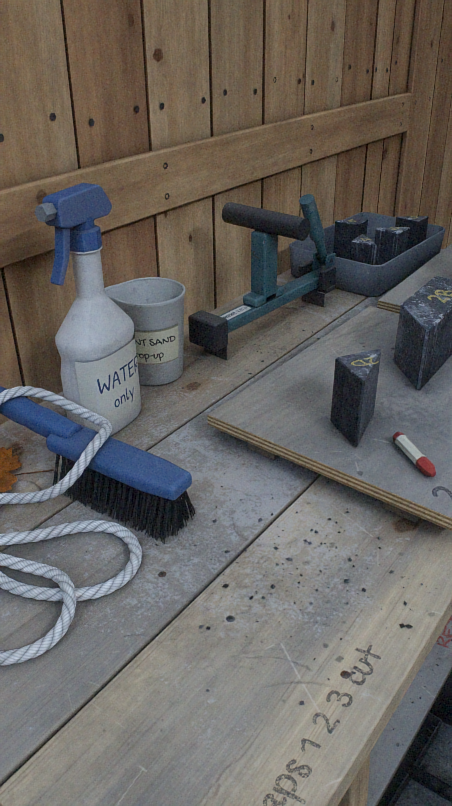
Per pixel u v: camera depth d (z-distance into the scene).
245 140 1.096
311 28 1.176
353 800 0.639
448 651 1.046
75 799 0.423
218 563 0.606
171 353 0.864
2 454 0.738
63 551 0.621
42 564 0.584
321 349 0.890
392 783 1.153
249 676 0.503
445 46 1.672
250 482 0.707
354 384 0.668
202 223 1.099
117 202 0.909
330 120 1.294
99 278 0.714
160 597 0.572
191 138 1.013
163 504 0.625
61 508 0.677
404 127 1.578
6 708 0.480
